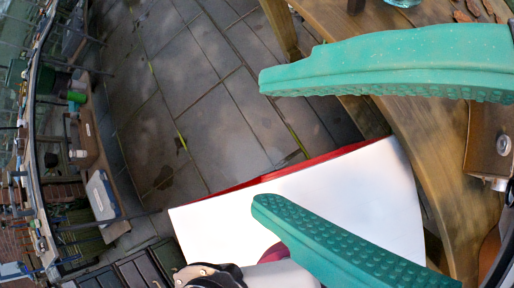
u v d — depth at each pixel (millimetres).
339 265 52
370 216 283
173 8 1403
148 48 1456
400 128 223
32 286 2247
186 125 1278
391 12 224
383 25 229
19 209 830
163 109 1351
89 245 1290
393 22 224
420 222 251
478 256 150
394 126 236
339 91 63
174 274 170
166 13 1425
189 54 1304
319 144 1017
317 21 262
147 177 1380
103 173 1110
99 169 1166
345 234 65
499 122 110
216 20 1251
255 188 347
